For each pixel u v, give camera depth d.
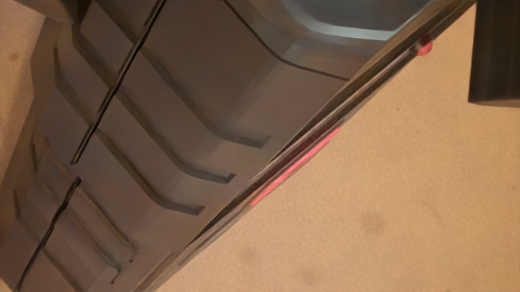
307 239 0.199
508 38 0.092
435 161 0.215
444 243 0.209
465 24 0.231
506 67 0.092
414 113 0.218
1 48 0.192
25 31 0.194
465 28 0.230
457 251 0.209
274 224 0.198
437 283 0.205
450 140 0.218
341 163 0.207
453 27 0.229
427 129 0.217
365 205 0.206
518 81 0.089
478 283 0.208
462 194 0.214
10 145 0.186
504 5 0.094
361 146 0.210
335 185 0.205
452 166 0.216
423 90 0.220
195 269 0.189
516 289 0.211
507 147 0.223
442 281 0.206
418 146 0.215
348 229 0.203
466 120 0.222
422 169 0.213
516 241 0.215
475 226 0.213
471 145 0.220
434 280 0.205
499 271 0.211
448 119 0.220
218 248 0.192
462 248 0.210
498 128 0.224
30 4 0.084
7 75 0.190
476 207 0.215
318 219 0.201
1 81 0.189
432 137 0.217
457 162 0.217
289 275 0.195
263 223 0.197
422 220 0.209
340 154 0.208
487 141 0.221
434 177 0.214
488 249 0.212
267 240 0.196
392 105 0.216
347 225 0.203
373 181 0.208
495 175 0.219
